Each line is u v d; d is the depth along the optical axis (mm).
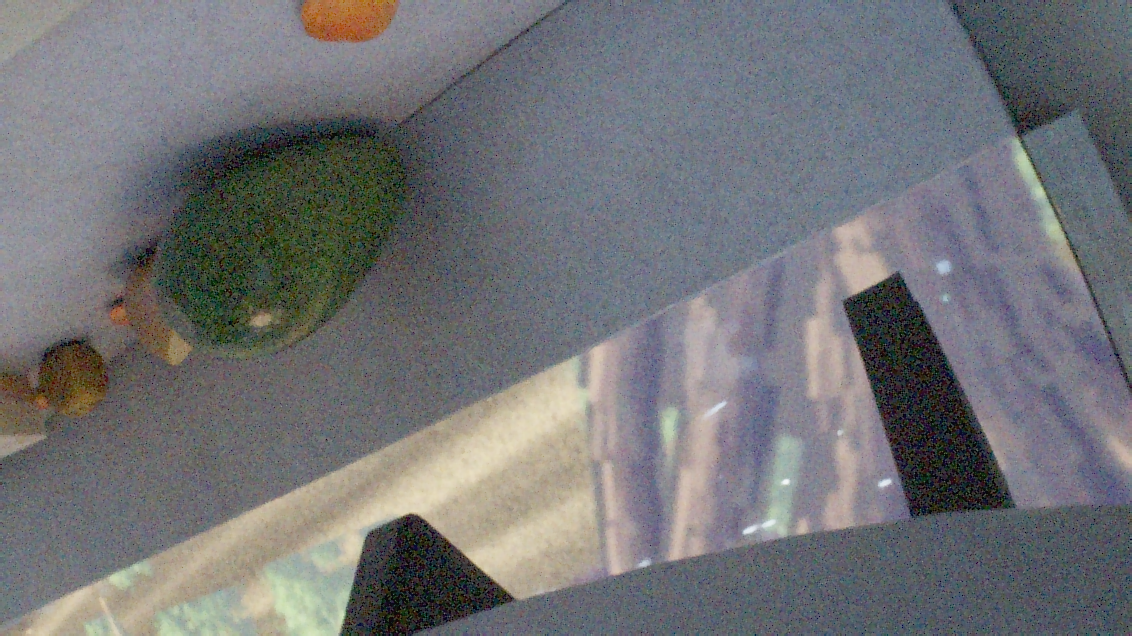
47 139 242
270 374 441
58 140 246
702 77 305
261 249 291
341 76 304
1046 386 265
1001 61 283
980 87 258
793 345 308
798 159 292
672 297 324
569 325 348
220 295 287
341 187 320
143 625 566
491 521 388
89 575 588
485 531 391
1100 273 246
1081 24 266
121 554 555
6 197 260
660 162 318
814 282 300
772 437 317
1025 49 278
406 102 355
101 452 545
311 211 306
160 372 493
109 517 555
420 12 285
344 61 294
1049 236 258
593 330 343
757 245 305
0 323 362
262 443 454
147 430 510
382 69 314
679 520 341
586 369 352
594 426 354
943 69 263
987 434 277
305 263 301
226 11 229
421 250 379
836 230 294
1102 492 259
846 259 293
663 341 333
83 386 431
